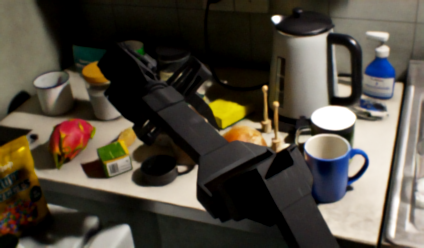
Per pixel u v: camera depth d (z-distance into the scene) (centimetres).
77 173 110.2
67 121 112.8
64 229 96.9
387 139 110.7
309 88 110.7
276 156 56.4
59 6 149.0
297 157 57.0
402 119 115.8
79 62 147.5
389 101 123.1
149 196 102.0
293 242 52.3
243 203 53.1
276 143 109.3
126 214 111.0
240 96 124.6
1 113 133.0
